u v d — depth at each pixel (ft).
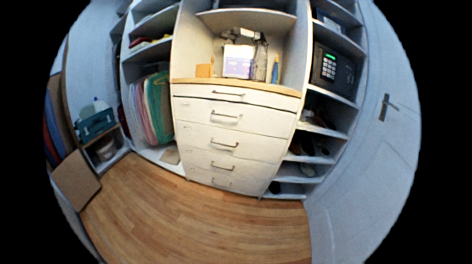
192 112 1.817
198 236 1.488
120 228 0.784
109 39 1.373
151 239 1.020
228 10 1.279
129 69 2.122
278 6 1.613
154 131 2.704
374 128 0.687
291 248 1.114
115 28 1.174
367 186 0.564
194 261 0.878
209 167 2.326
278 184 2.616
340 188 1.224
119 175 2.202
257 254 1.137
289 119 1.496
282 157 1.805
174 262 0.711
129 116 2.640
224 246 1.341
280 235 1.524
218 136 1.904
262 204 2.436
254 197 2.658
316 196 1.878
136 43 1.556
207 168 2.359
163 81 2.311
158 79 2.085
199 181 2.728
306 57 1.083
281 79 2.569
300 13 0.887
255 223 1.915
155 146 3.765
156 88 2.254
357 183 0.833
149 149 3.521
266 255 1.083
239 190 2.492
